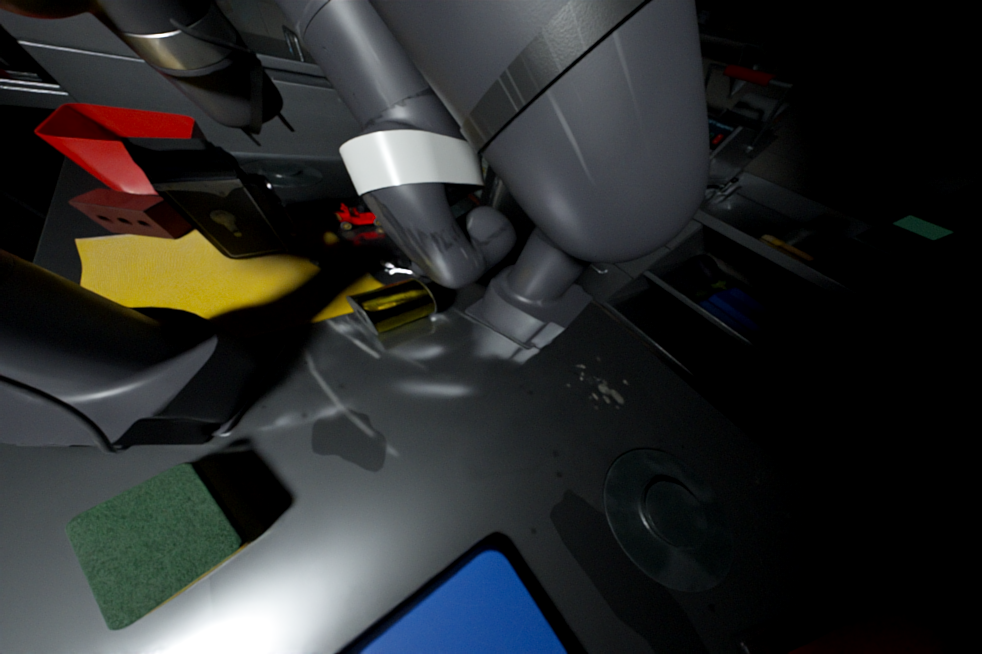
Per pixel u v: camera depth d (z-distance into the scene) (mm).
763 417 1246
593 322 427
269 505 202
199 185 259
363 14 133
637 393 351
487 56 78
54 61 479
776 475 314
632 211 112
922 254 901
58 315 130
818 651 203
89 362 148
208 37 169
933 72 843
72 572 163
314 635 167
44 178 939
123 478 195
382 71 150
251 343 276
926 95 866
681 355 1412
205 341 204
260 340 280
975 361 669
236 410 233
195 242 357
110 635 152
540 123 90
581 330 408
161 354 181
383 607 181
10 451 191
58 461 193
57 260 297
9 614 149
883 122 945
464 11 71
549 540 225
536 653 173
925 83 859
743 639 210
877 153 981
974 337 693
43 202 919
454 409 283
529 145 98
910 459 1510
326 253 397
